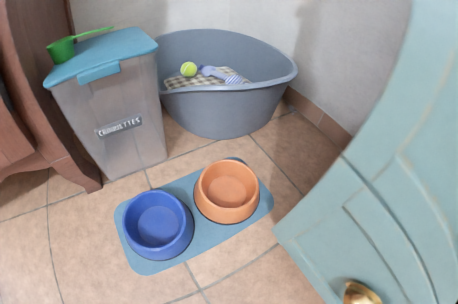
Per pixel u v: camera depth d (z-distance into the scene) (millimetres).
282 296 252
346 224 139
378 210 97
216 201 399
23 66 153
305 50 541
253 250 329
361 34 334
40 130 226
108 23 573
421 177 63
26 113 192
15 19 106
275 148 532
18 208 306
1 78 120
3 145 166
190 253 320
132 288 254
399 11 190
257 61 694
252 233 356
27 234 265
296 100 662
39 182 387
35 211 320
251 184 400
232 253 325
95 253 292
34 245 253
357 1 288
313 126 614
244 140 550
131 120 334
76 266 257
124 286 254
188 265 304
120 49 262
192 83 670
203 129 511
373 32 297
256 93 413
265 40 689
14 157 193
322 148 538
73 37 237
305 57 554
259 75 708
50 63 284
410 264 56
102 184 418
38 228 290
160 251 278
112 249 307
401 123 71
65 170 308
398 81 65
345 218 139
